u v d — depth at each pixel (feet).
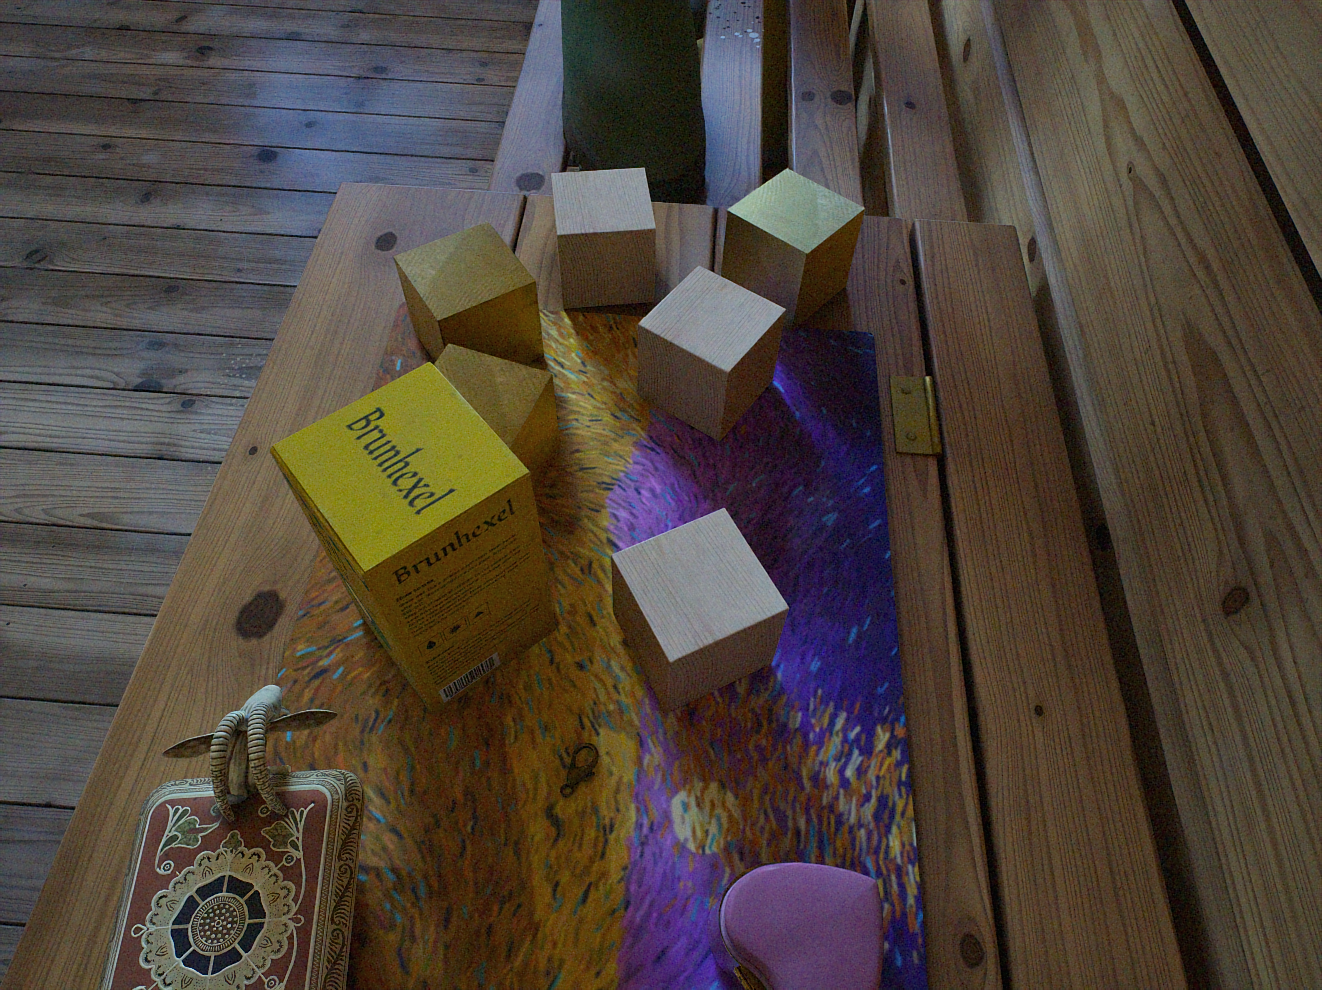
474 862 1.076
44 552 3.047
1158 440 1.289
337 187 4.147
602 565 1.313
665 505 1.372
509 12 5.022
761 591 1.107
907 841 1.105
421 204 1.768
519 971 1.016
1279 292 1.054
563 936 1.038
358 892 1.058
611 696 1.201
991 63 2.179
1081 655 1.258
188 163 4.222
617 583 1.160
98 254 3.865
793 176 1.572
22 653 2.842
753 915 0.925
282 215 4.031
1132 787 1.157
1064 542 1.362
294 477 0.931
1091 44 1.612
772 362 1.461
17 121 4.374
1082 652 1.261
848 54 2.463
